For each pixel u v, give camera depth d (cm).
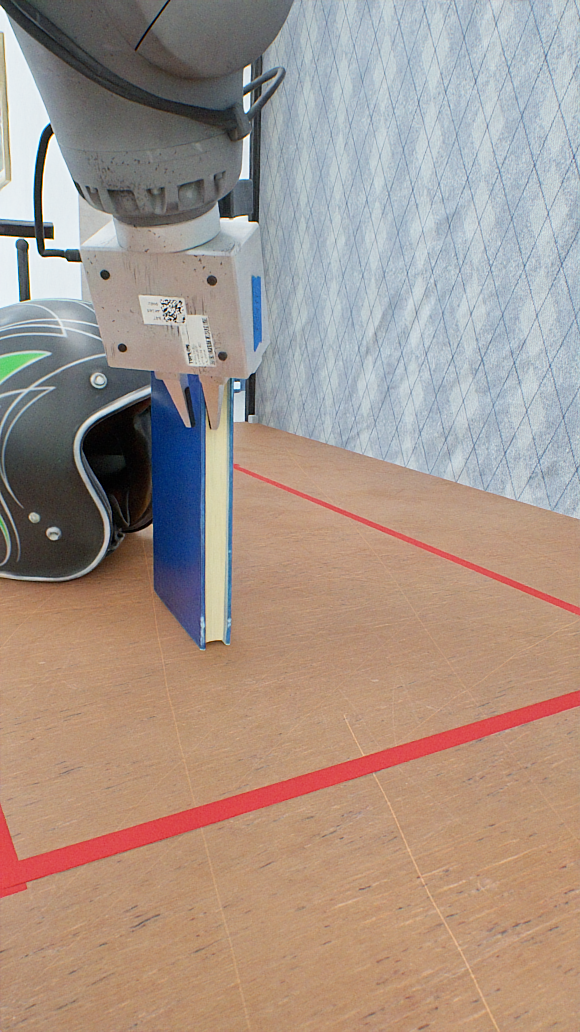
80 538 68.6
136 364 48.8
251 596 69.3
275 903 32.9
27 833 36.8
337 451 147.7
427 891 33.9
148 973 29.2
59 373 65.1
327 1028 27.1
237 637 60.4
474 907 33.1
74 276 180.6
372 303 138.0
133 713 48.3
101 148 37.1
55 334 66.4
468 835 37.8
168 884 33.8
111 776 41.6
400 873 35.0
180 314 45.3
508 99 105.2
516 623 65.1
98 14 31.3
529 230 104.3
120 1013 27.4
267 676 53.9
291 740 45.8
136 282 44.7
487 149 109.6
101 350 67.1
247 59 34.0
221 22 31.3
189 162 38.0
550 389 103.8
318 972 29.5
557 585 75.0
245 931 31.4
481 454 116.9
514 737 47.0
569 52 95.7
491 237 110.6
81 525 68.1
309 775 42.3
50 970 29.1
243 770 42.6
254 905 32.8
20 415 64.4
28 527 67.6
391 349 134.3
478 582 75.2
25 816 38.1
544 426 105.3
